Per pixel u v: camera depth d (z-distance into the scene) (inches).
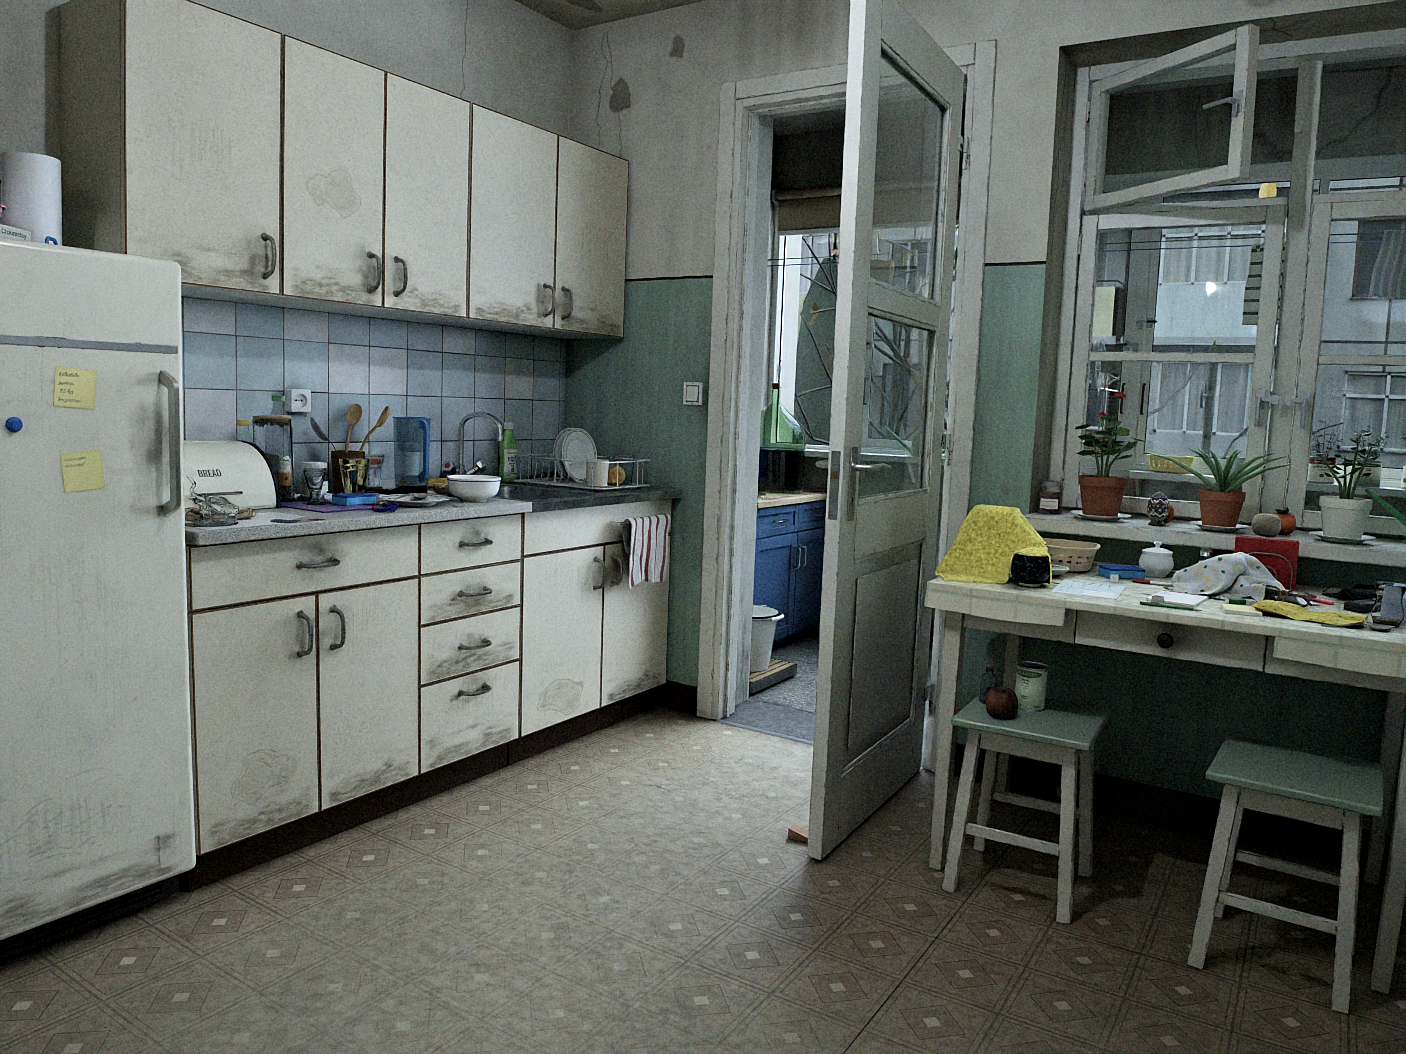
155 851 80.70
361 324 120.78
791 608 187.34
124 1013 69.50
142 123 85.07
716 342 137.94
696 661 144.39
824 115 186.87
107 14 84.14
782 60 129.58
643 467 146.98
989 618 93.81
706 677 143.12
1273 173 155.40
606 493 130.89
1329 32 101.71
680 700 146.50
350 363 119.97
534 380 147.84
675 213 140.54
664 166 140.96
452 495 118.05
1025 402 115.89
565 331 136.17
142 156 85.38
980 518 100.99
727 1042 69.91
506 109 138.18
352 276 105.28
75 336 71.91
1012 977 79.30
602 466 134.81
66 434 72.04
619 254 143.40
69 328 71.50
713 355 138.37
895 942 84.26
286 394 112.56
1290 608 84.80
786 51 129.16
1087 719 92.63
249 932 81.32
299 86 97.62
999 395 117.50
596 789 115.66
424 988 74.84
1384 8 94.81
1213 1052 69.96
